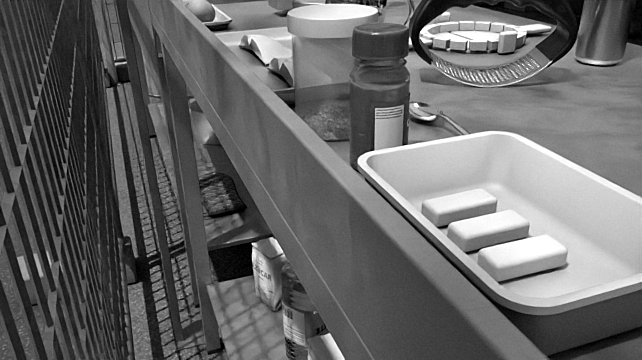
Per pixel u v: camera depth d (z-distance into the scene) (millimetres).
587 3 654
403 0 1155
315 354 911
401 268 205
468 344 169
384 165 358
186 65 718
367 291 242
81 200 885
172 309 1475
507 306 224
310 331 968
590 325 241
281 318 1273
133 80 1209
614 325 249
